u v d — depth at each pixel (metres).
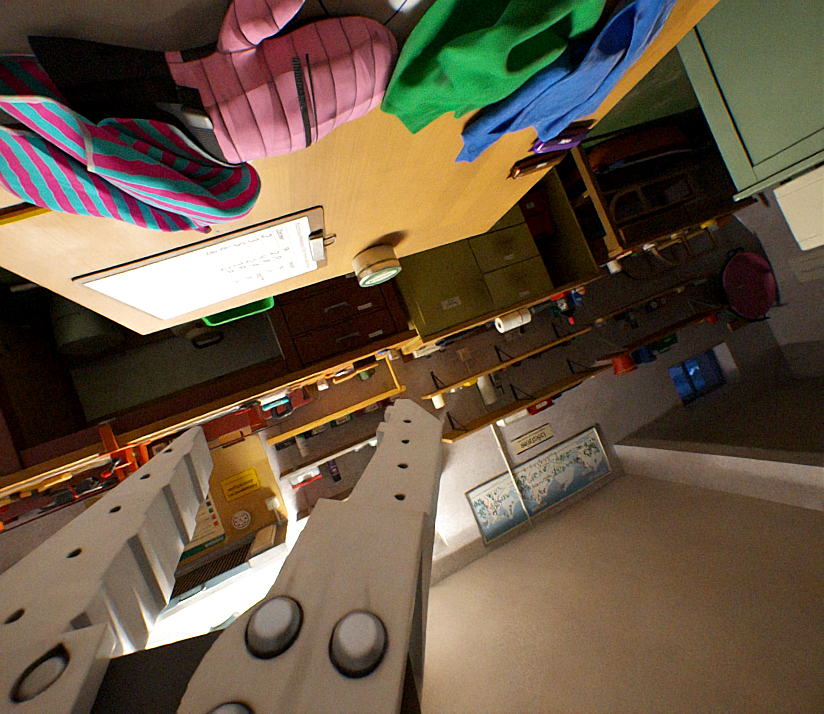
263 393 1.728
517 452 2.662
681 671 1.349
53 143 0.256
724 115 1.303
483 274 2.307
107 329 1.906
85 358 2.080
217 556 2.108
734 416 3.101
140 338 2.159
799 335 3.292
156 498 0.078
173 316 0.671
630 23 0.392
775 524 1.843
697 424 3.089
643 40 0.387
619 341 3.026
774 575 1.586
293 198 0.463
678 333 3.185
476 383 2.668
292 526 2.242
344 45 0.262
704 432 3.016
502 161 0.586
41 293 1.836
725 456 2.126
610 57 0.392
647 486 2.552
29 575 0.062
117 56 0.227
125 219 0.317
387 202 0.572
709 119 1.340
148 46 0.241
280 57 0.244
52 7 0.210
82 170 0.277
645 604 1.653
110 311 0.569
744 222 3.350
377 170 0.475
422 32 0.300
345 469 2.366
